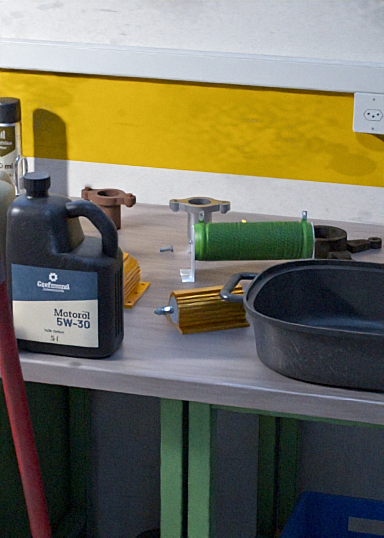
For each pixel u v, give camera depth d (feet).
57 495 11.906
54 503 11.855
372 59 10.751
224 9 10.911
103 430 12.275
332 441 11.781
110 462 12.353
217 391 8.494
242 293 9.288
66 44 11.198
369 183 11.046
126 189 11.553
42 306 8.709
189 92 11.178
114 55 11.097
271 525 11.759
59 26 11.275
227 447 12.033
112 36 11.193
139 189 11.526
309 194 11.191
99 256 8.611
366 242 10.554
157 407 12.081
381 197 11.056
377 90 10.678
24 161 11.238
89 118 11.447
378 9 10.627
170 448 8.876
